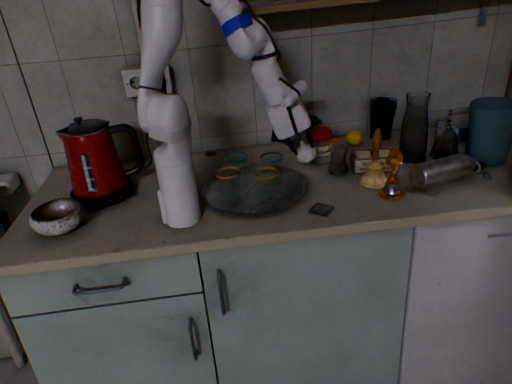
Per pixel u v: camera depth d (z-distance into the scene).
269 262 1.129
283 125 1.177
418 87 1.523
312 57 1.442
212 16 1.358
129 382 1.282
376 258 1.154
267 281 1.157
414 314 1.293
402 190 1.169
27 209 1.271
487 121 1.203
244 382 1.327
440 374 1.422
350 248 1.131
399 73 1.494
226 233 1.070
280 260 1.129
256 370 1.308
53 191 1.363
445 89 1.535
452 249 1.193
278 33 1.398
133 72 1.370
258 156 1.474
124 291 1.130
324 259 1.140
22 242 1.115
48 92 1.420
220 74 1.440
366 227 1.069
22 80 1.397
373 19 1.405
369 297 1.214
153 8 0.939
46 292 1.109
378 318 1.254
